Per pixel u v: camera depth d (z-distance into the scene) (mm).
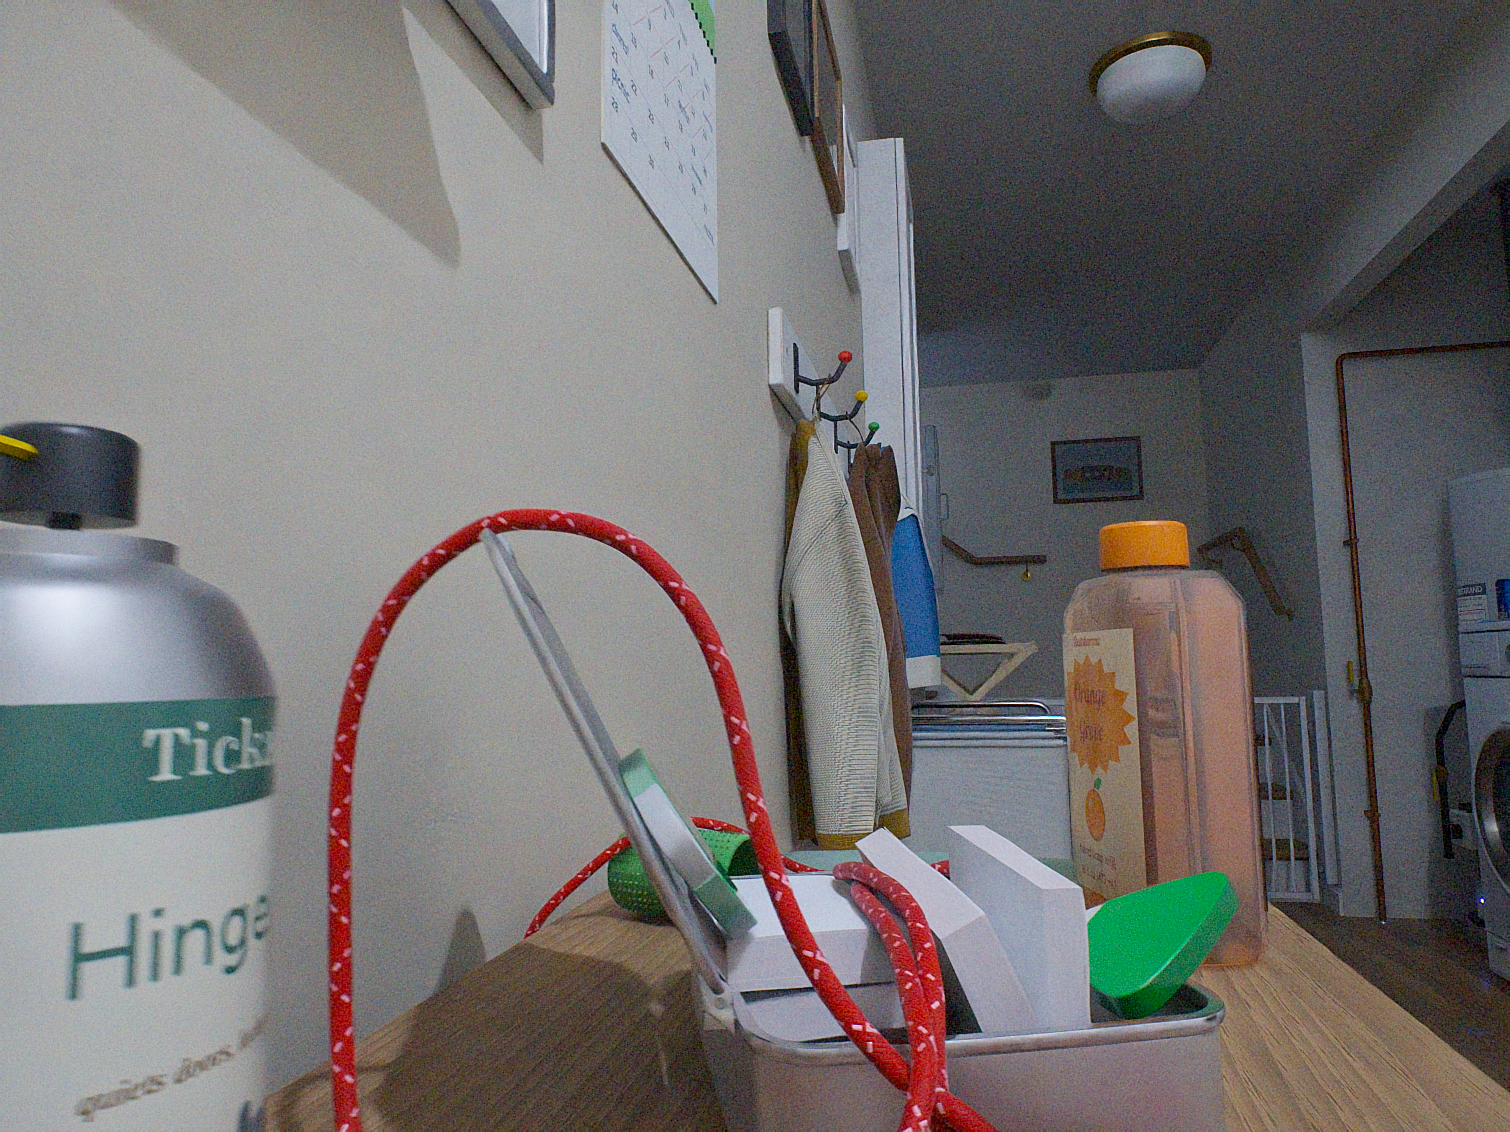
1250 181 3215
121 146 256
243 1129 126
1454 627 3463
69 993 108
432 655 395
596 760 193
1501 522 3027
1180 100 2545
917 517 1604
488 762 438
